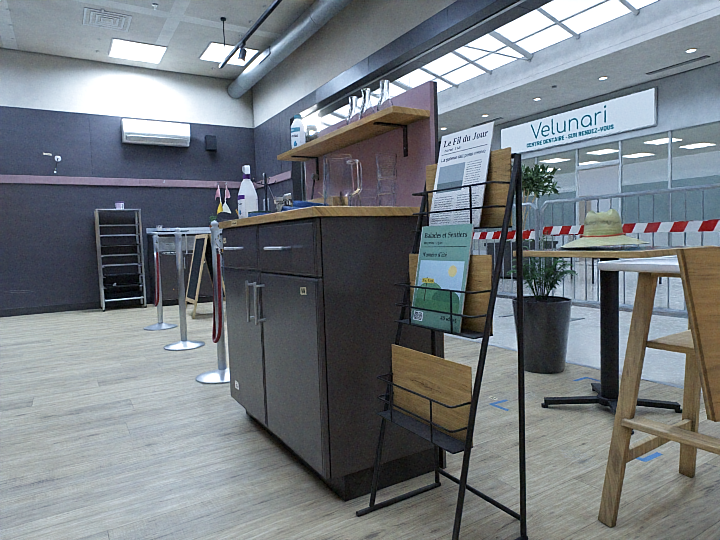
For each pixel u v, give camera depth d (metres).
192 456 1.922
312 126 2.225
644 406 2.223
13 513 1.550
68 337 4.592
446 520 1.431
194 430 2.189
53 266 6.421
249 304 2.014
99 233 6.300
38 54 6.254
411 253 1.542
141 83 6.881
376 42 4.713
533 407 2.331
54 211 6.405
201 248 5.599
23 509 1.572
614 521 1.370
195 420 2.313
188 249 6.790
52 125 6.359
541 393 2.530
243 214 2.220
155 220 7.041
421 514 1.466
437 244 1.393
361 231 1.534
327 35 5.526
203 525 1.448
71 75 6.447
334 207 1.473
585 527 1.374
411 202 1.775
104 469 1.835
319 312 1.472
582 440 1.945
